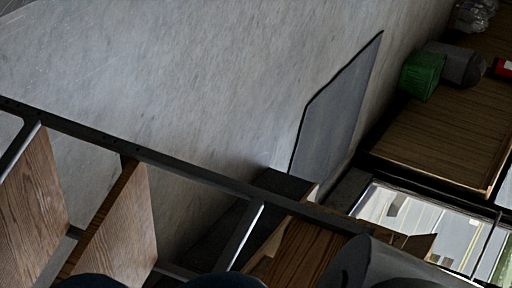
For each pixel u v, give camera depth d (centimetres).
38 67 292.1
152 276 453.3
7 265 250.3
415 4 817.9
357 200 752.5
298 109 587.8
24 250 256.3
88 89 327.6
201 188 473.5
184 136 427.2
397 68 844.5
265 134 541.9
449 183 786.3
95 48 321.7
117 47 336.4
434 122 869.2
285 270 222.4
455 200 776.7
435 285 13.3
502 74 976.9
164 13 362.0
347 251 14.5
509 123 899.7
